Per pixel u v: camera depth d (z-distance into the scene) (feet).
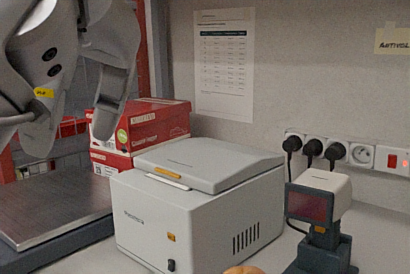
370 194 2.735
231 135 3.493
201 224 1.736
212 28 3.356
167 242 1.828
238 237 1.976
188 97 3.757
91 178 2.827
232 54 3.274
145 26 3.917
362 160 2.626
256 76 3.162
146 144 2.964
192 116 3.780
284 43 2.921
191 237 1.704
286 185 1.659
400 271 1.958
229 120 3.469
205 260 1.805
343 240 1.903
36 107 0.532
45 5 0.512
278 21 2.913
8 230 2.085
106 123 1.122
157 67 3.702
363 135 2.672
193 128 3.810
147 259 1.995
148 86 4.079
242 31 3.151
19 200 2.474
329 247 1.847
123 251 2.161
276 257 2.113
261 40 3.052
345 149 2.656
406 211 2.592
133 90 4.285
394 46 2.407
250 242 2.071
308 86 2.868
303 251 1.892
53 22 0.515
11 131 0.525
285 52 2.933
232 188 1.878
